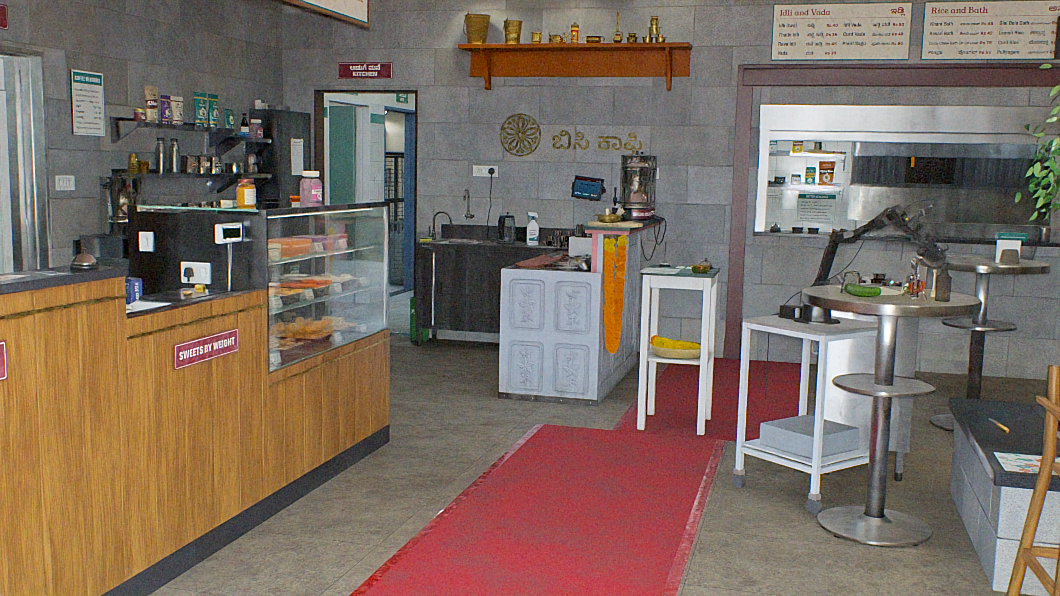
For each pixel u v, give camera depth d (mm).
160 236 4334
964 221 10425
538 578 3782
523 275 6559
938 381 7589
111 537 3356
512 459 5306
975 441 4131
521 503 4618
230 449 4032
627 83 8267
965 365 7869
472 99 8613
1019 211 10283
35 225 6354
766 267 8162
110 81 6834
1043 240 7487
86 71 6578
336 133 10919
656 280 5826
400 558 3942
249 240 4229
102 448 3287
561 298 6522
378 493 4725
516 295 6596
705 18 8050
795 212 10856
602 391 6702
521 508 4551
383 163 11264
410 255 12372
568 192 8499
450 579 3755
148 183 7287
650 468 5203
